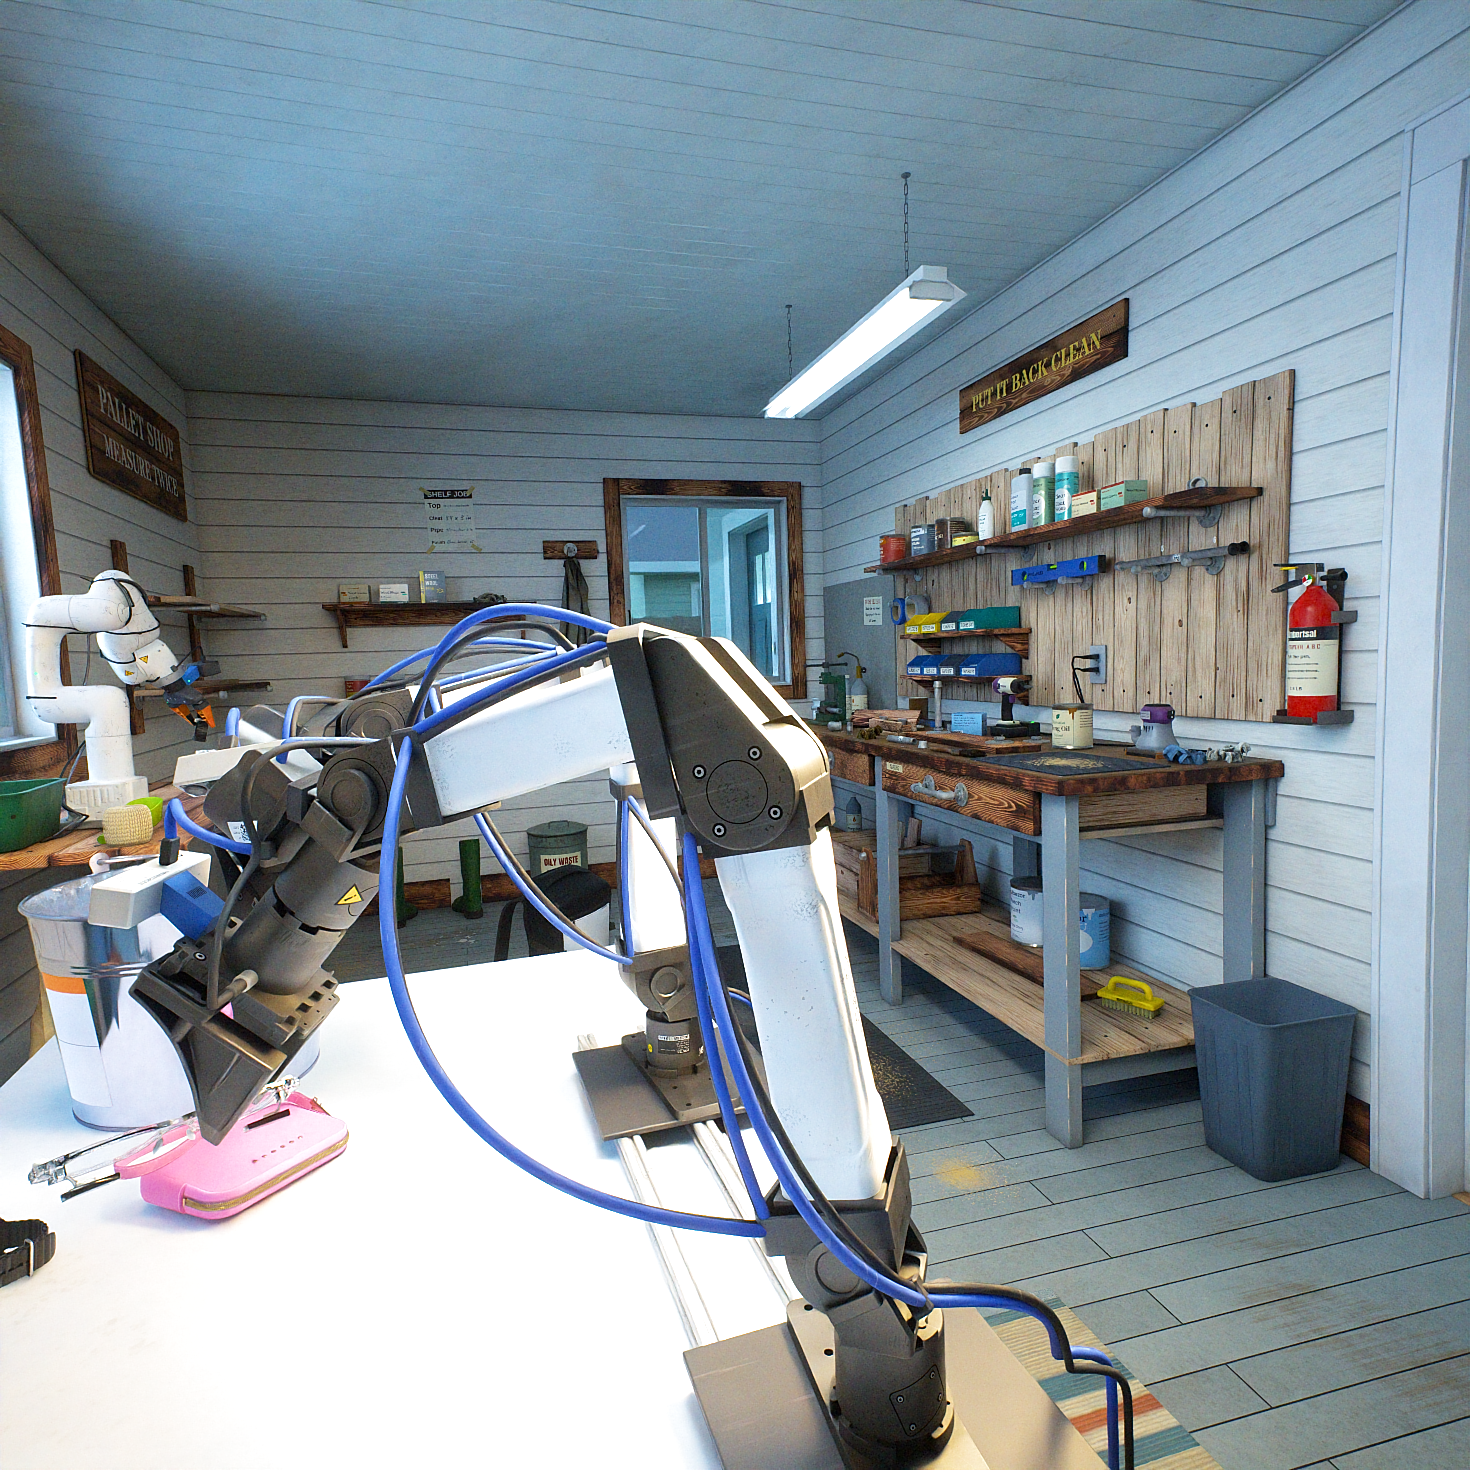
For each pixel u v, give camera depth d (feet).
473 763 1.822
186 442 13.208
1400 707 6.367
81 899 3.626
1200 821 7.618
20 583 8.284
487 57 6.285
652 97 6.759
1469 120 5.826
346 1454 1.879
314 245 8.942
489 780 1.817
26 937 7.714
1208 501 7.486
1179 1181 6.710
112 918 1.890
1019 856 10.534
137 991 1.905
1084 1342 5.208
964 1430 1.728
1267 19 6.279
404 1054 3.717
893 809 9.866
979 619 10.288
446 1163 2.903
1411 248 6.168
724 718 1.587
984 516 10.408
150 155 7.400
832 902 1.709
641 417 15.098
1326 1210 6.364
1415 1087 6.460
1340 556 6.774
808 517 16.040
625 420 15.029
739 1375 1.911
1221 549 7.467
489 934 13.220
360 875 1.971
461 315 10.767
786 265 9.675
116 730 6.672
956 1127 7.506
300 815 1.921
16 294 8.385
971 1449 1.690
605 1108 3.026
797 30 6.115
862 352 9.129
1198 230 7.870
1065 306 9.543
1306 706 6.731
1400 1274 5.748
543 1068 3.535
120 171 7.628
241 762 2.022
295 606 13.874
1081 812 7.329
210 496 13.461
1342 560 6.761
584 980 4.472
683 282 10.011
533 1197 2.702
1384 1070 6.661
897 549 12.599
